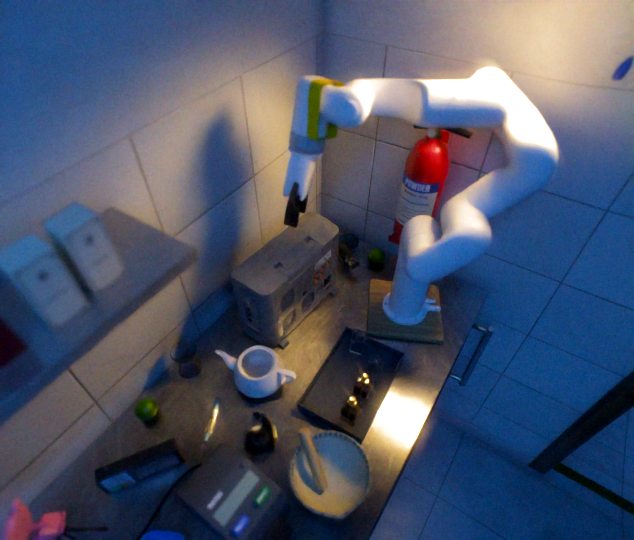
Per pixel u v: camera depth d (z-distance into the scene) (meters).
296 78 1.058
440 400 1.845
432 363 1.095
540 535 1.610
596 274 1.075
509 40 0.860
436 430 1.890
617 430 1.882
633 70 0.796
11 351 0.526
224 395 1.040
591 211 0.983
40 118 0.589
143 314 0.937
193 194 0.914
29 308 0.591
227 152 0.952
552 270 1.140
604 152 0.893
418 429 0.977
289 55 0.997
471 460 1.799
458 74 0.957
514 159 0.788
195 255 0.679
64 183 0.658
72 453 0.925
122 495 0.886
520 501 1.686
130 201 0.781
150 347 1.005
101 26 0.609
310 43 1.047
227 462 0.813
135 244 0.679
